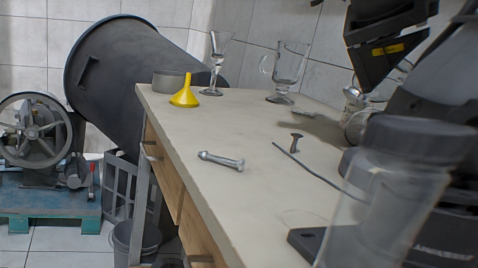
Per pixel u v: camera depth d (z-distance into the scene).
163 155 0.768
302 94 1.044
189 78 0.815
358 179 0.471
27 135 1.557
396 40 0.474
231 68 1.592
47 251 1.535
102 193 1.746
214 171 0.493
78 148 2.157
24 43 2.260
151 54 1.428
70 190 1.758
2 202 1.614
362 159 0.499
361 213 0.411
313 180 0.487
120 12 2.221
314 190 0.459
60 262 1.474
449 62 0.281
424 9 0.440
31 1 2.168
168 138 0.609
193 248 0.544
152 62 1.392
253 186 0.458
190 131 0.651
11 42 2.253
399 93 0.319
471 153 0.284
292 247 0.341
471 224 0.288
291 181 0.480
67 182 1.674
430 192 0.297
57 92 2.392
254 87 1.368
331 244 0.330
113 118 1.455
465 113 0.273
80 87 1.579
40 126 1.635
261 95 0.990
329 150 0.606
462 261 0.301
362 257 0.315
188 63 1.371
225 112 0.793
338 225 0.362
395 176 0.323
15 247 1.545
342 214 0.406
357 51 0.501
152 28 1.820
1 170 1.912
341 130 0.724
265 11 1.305
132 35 1.551
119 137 1.466
